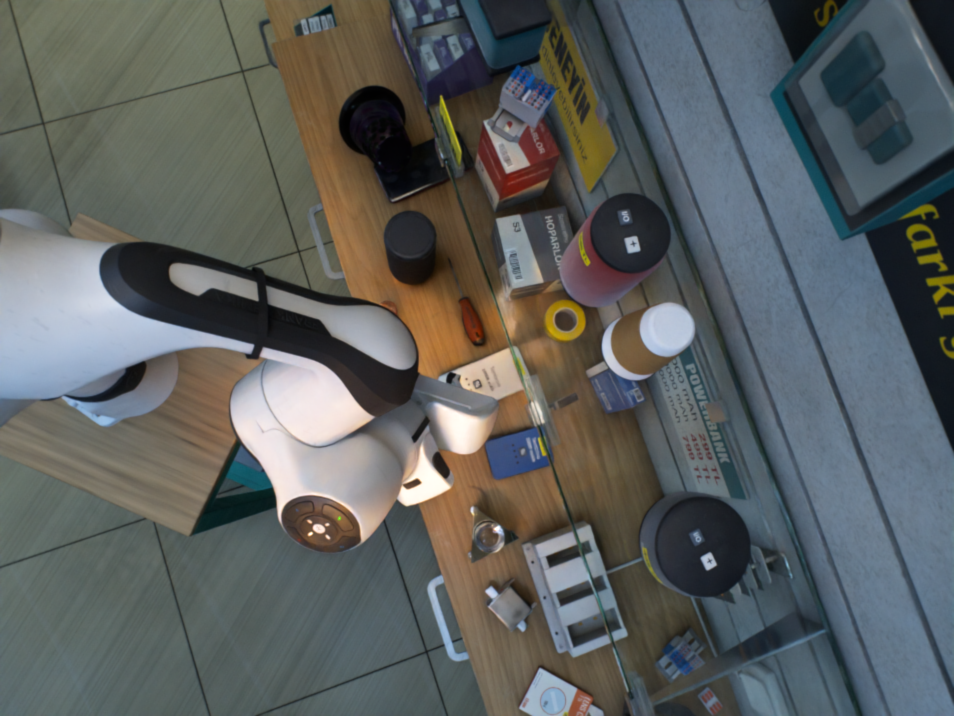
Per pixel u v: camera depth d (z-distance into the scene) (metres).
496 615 0.933
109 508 1.757
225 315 0.427
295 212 1.913
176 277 0.416
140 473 0.974
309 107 1.039
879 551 0.533
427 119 1.055
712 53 0.540
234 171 1.912
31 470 1.751
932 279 0.393
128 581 1.736
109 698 1.693
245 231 1.891
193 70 1.942
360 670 1.759
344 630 1.769
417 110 1.055
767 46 0.474
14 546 1.722
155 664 1.715
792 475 0.627
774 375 0.604
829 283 0.492
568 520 0.989
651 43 0.626
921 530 0.478
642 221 0.535
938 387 0.415
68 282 0.384
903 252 0.408
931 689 0.523
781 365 0.588
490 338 1.016
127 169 1.884
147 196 1.878
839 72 0.224
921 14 0.195
